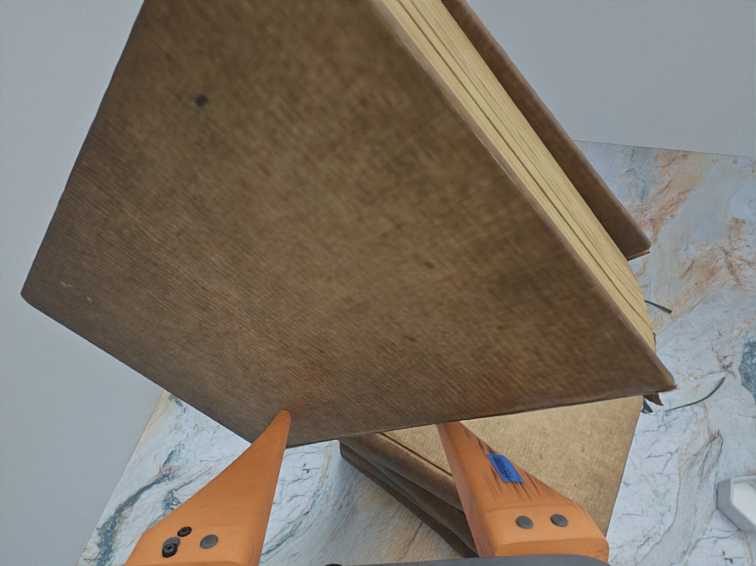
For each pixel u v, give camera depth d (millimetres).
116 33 395
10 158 318
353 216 100
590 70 702
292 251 115
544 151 117
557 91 739
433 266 104
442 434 181
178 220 121
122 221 129
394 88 76
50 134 347
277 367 166
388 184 91
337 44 74
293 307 134
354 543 446
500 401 137
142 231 130
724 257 641
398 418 166
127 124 101
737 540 438
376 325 128
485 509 129
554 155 120
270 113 87
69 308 186
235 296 140
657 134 764
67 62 352
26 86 322
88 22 365
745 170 745
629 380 112
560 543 117
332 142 88
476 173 83
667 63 671
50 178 352
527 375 123
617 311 98
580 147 792
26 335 352
